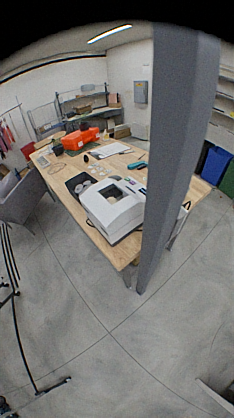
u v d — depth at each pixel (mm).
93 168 833
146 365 1005
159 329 1168
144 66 1113
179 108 95
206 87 63
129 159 873
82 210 658
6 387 621
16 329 998
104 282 1390
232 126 1275
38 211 1882
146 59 907
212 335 1093
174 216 297
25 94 1028
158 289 1347
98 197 469
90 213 495
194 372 924
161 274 1416
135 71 1323
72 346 1083
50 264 1482
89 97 2116
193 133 120
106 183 500
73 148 971
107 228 435
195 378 887
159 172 195
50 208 1891
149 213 298
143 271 659
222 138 1594
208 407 643
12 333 1065
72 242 1608
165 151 157
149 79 1404
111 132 2992
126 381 924
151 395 833
